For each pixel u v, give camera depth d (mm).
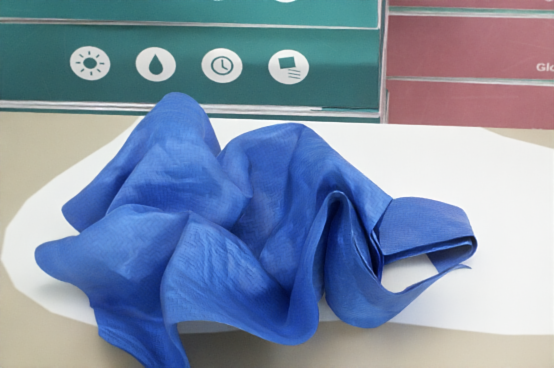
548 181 1245
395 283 1129
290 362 1053
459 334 1077
